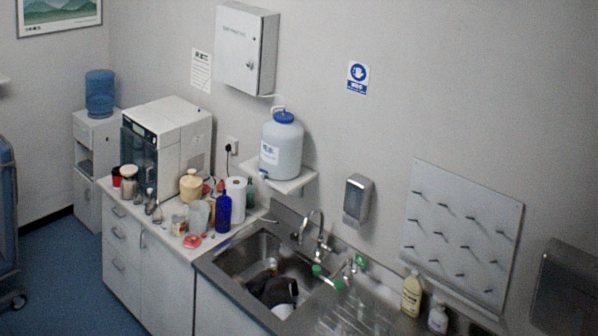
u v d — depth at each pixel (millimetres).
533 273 1919
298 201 2748
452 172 2102
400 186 2286
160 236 2641
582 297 1691
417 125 2191
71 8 3708
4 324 3012
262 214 2865
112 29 3957
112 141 3787
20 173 3678
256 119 2909
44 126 3748
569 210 1806
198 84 3252
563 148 1797
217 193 3041
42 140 3758
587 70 1717
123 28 3837
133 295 3001
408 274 2310
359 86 2377
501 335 2035
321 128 2574
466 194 2054
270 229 2740
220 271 2412
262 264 2757
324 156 2581
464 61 2012
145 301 2906
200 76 3228
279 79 2743
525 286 1946
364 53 2340
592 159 1737
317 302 2261
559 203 1827
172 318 2716
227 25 2764
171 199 2955
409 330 2141
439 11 2062
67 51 3770
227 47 2785
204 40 3162
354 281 2399
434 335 2123
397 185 2296
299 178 2550
